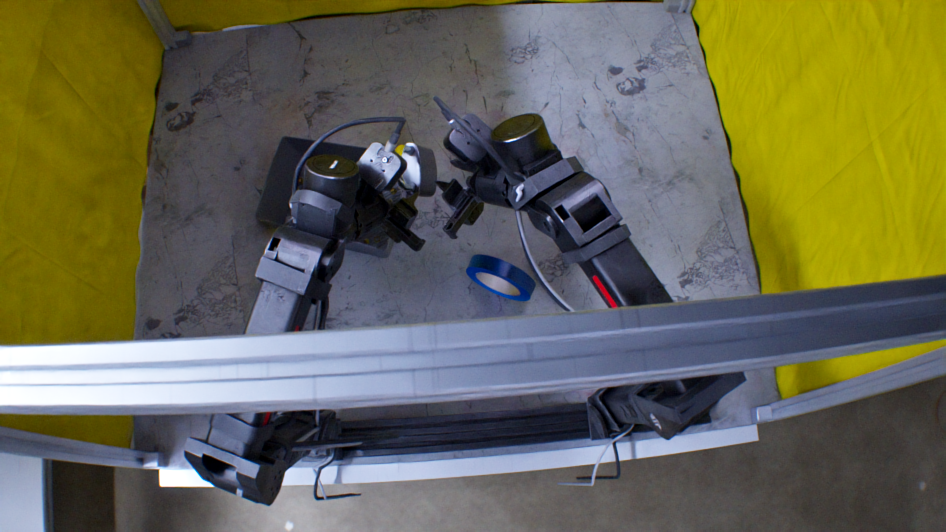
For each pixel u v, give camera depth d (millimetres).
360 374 274
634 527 1765
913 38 694
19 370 276
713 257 1236
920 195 726
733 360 278
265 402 270
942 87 653
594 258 697
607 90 1345
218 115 1317
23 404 265
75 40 967
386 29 1385
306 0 1343
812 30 935
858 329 282
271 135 1302
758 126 1166
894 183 781
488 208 1259
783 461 1820
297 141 1227
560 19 1399
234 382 272
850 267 906
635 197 1271
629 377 277
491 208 1259
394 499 1783
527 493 1794
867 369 866
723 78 1305
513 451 1122
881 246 821
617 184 1279
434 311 1197
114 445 1045
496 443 1097
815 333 282
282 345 277
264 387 272
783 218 1110
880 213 819
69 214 956
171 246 1227
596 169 1288
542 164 733
